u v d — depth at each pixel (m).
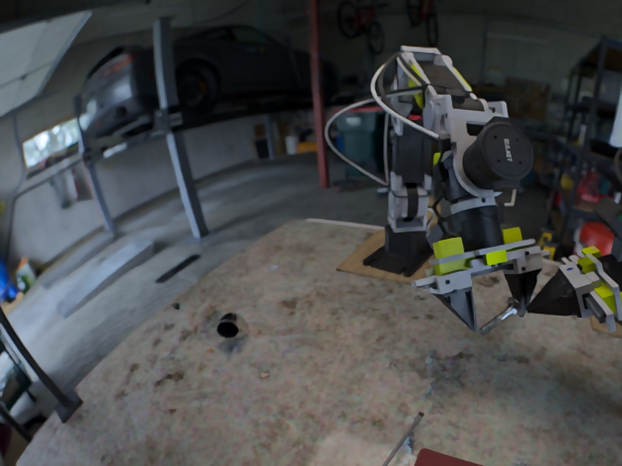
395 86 0.449
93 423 0.352
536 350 0.516
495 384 0.458
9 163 1.342
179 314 0.571
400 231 0.668
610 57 1.453
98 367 0.443
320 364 0.480
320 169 3.733
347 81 5.502
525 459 0.364
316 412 0.412
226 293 0.629
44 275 2.454
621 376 0.471
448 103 0.274
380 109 3.607
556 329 0.561
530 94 4.895
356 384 0.452
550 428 0.398
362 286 0.650
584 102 1.724
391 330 0.545
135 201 3.872
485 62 4.754
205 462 0.340
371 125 3.775
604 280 0.290
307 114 6.663
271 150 6.193
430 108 0.313
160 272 2.210
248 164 6.050
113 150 2.253
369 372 0.471
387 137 0.571
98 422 0.356
